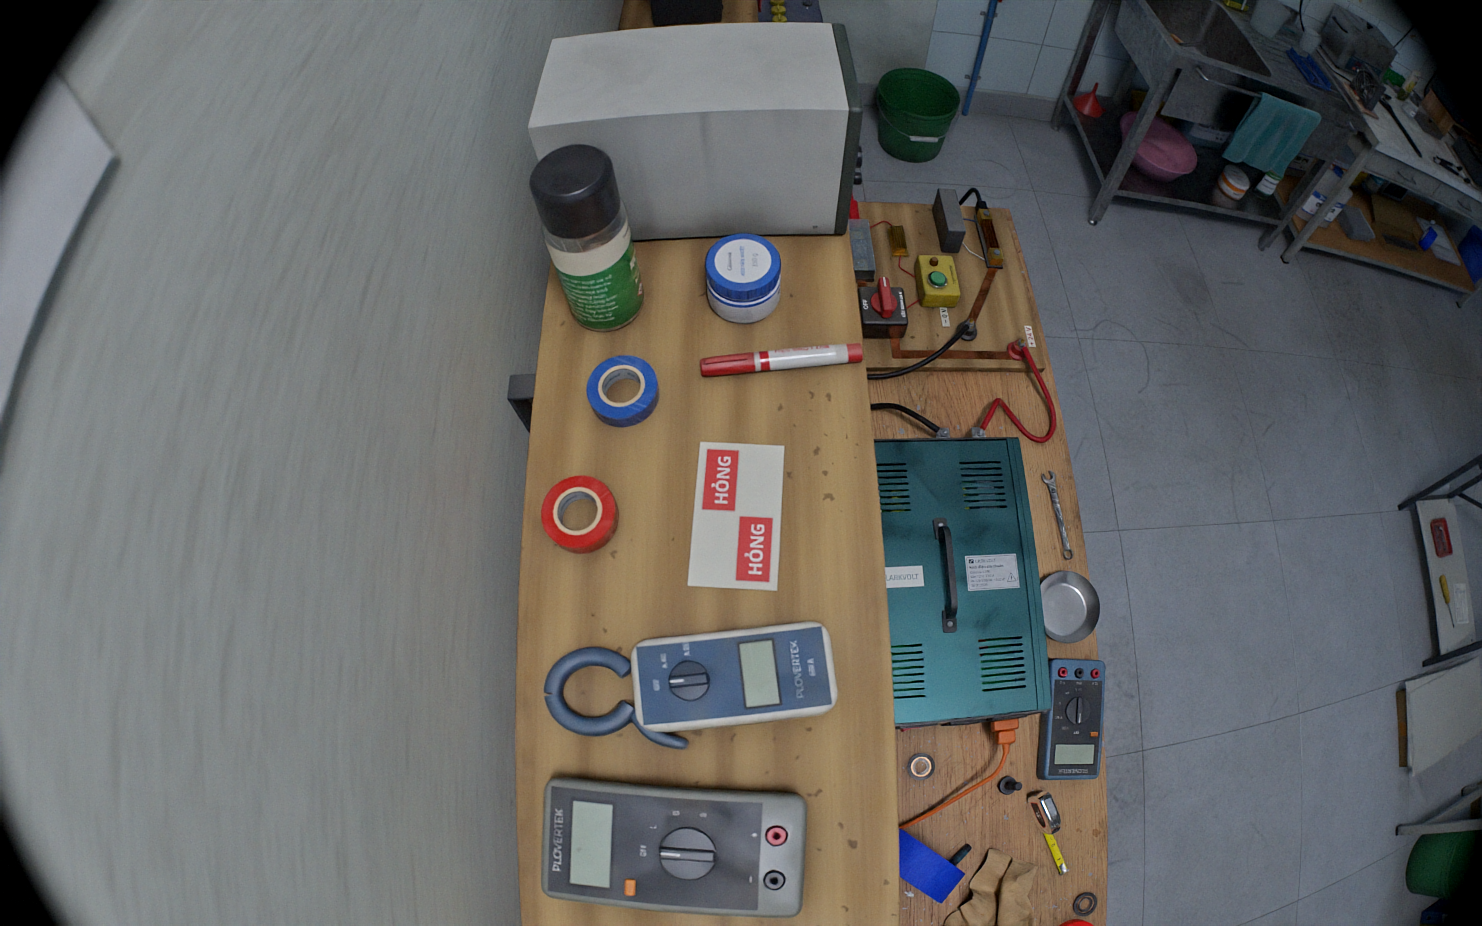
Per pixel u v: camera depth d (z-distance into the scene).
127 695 0.172
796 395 0.614
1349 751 1.593
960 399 1.123
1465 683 1.526
